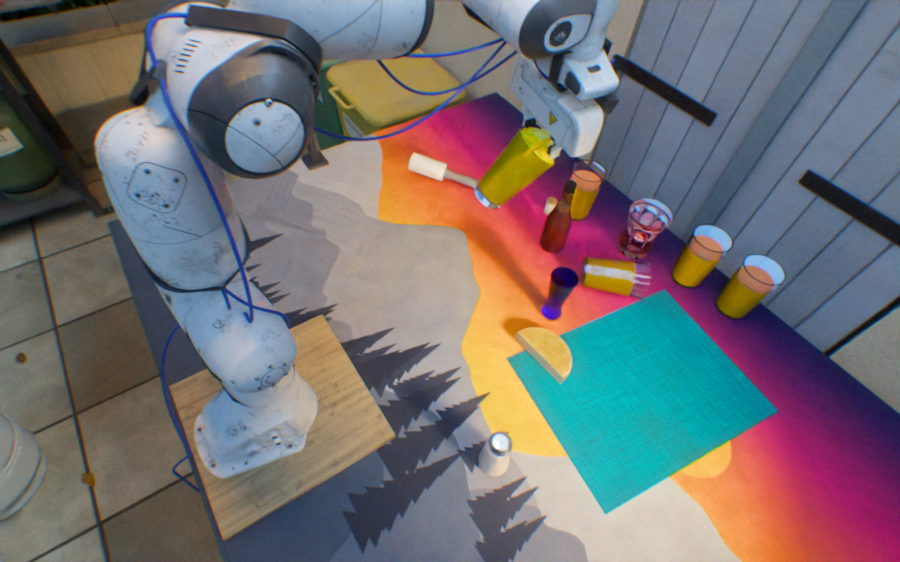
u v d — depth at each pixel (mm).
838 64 940
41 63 2129
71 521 1441
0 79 1673
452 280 1165
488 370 1022
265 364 594
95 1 2414
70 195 2101
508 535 830
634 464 914
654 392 1008
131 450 1574
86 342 1805
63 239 2105
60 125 2330
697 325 1119
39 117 2153
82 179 2166
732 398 1009
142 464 1549
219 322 598
